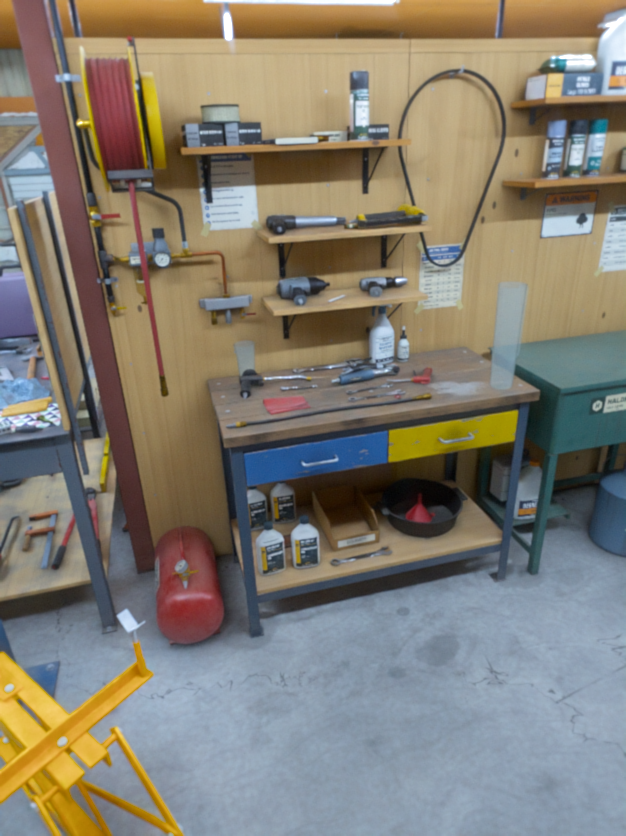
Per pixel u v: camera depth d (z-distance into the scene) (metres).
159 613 2.095
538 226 2.419
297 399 2.059
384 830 1.601
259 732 1.881
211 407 2.372
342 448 1.996
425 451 2.095
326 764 1.776
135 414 2.300
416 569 2.571
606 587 2.427
